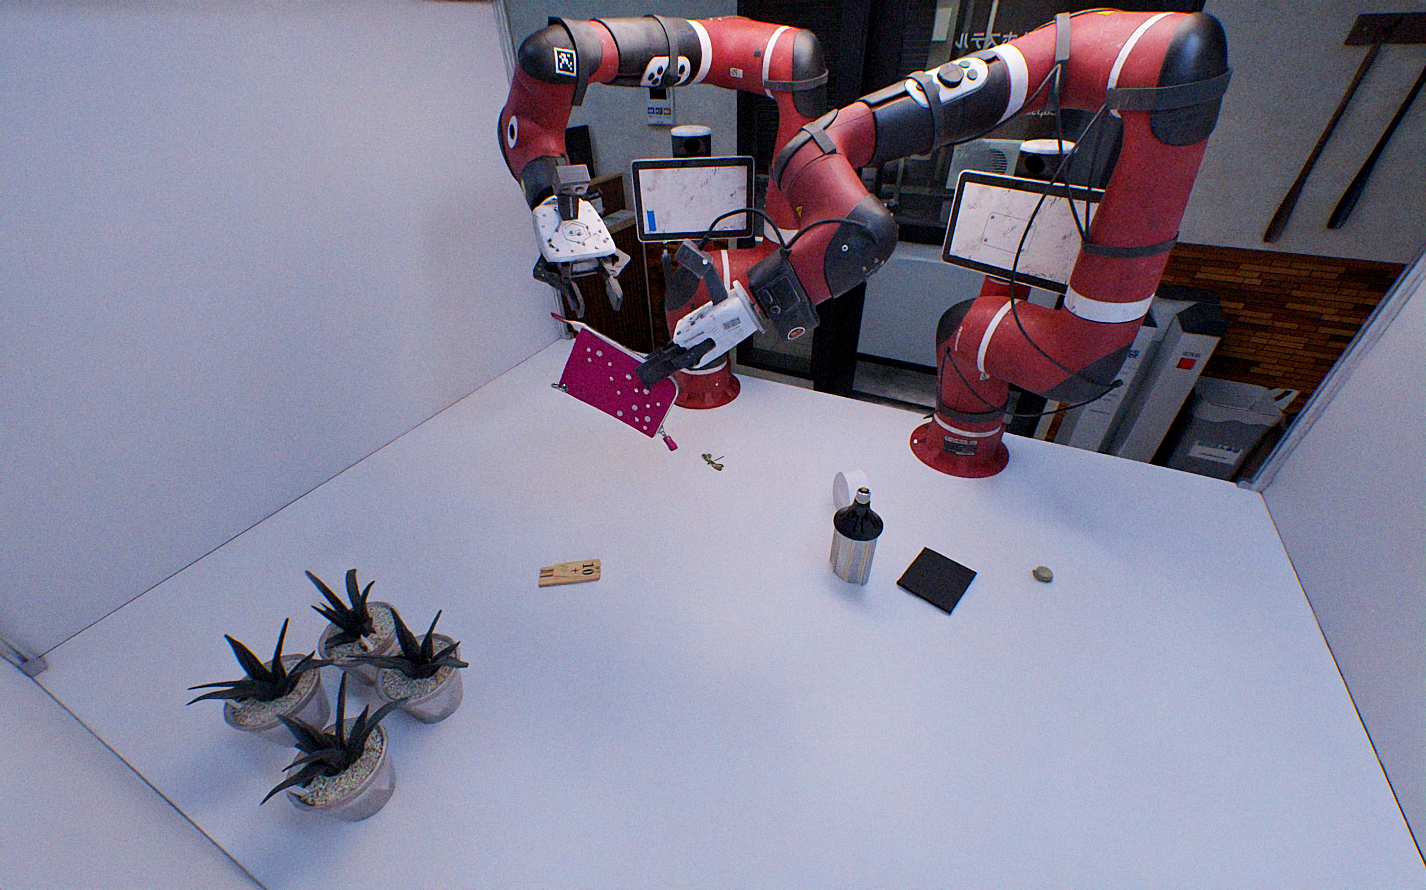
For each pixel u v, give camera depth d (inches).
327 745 24.42
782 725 29.52
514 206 57.50
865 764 27.86
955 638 33.60
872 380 119.35
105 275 32.17
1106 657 32.40
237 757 28.69
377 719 25.04
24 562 32.14
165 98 32.56
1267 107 69.18
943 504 43.26
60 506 32.90
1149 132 25.07
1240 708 29.82
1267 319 80.22
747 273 26.63
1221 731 28.86
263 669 27.29
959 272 100.44
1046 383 35.05
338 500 44.94
